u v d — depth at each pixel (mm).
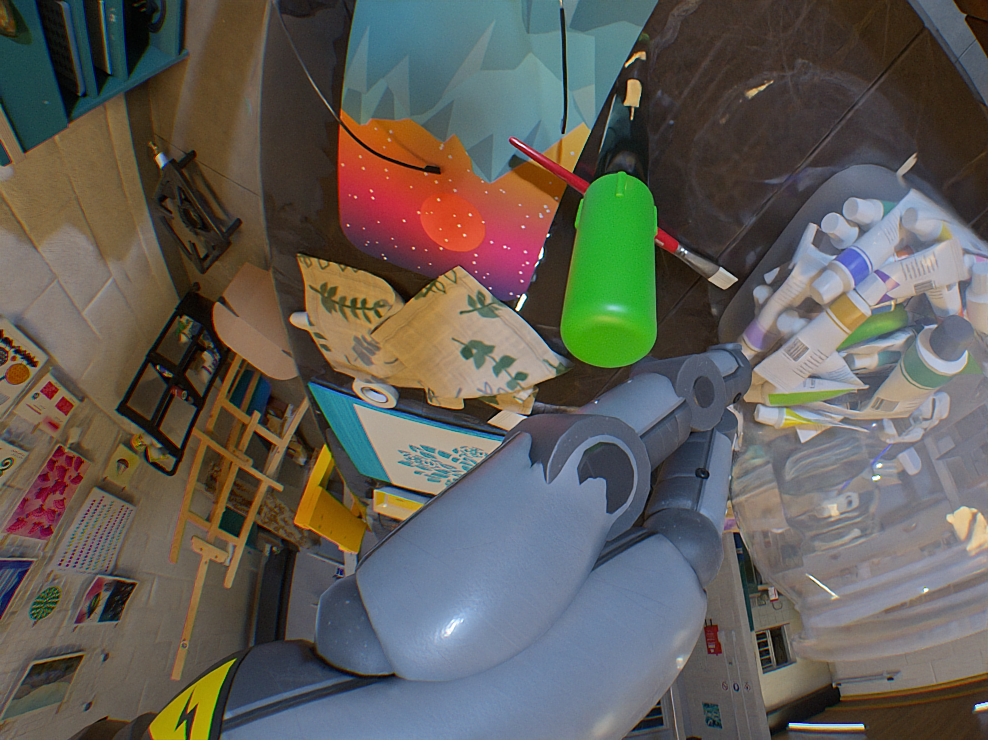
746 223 229
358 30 113
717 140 190
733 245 239
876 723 2412
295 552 1701
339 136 144
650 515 75
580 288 64
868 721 2533
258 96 575
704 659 3083
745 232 234
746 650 2813
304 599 1484
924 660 1754
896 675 1780
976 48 873
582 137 174
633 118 124
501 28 133
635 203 85
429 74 137
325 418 319
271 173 140
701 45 157
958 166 221
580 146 176
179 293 733
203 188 634
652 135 183
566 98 143
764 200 220
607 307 61
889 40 164
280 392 1436
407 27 120
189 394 666
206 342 878
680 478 82
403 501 514
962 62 901
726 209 220
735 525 629
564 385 315
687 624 52
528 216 197
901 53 171
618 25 143
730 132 188
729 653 2918
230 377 909
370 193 166
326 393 277
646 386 80
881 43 165
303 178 150
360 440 348
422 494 505
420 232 189
